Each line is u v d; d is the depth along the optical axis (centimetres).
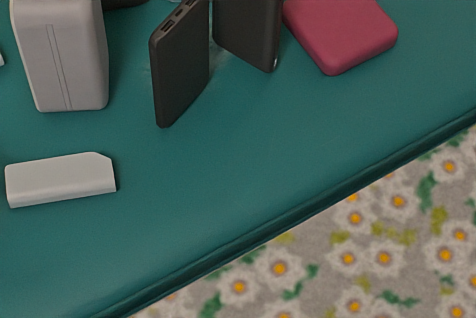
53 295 77.8
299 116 86.8
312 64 90.0
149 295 81.3
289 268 45.3
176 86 81.2
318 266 45.4
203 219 81.6
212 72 89.5
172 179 83.3
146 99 87.8
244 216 82.2
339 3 90.5
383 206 47.0
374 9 90.2
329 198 86.4
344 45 88.0
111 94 88.1
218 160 84.4
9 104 87.4
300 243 46.0
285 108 87.2
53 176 81.0
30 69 79.0
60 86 81.7
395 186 47.6
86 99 83.8
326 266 45.4
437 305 44.4
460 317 44.1
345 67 88.5
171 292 82.8
